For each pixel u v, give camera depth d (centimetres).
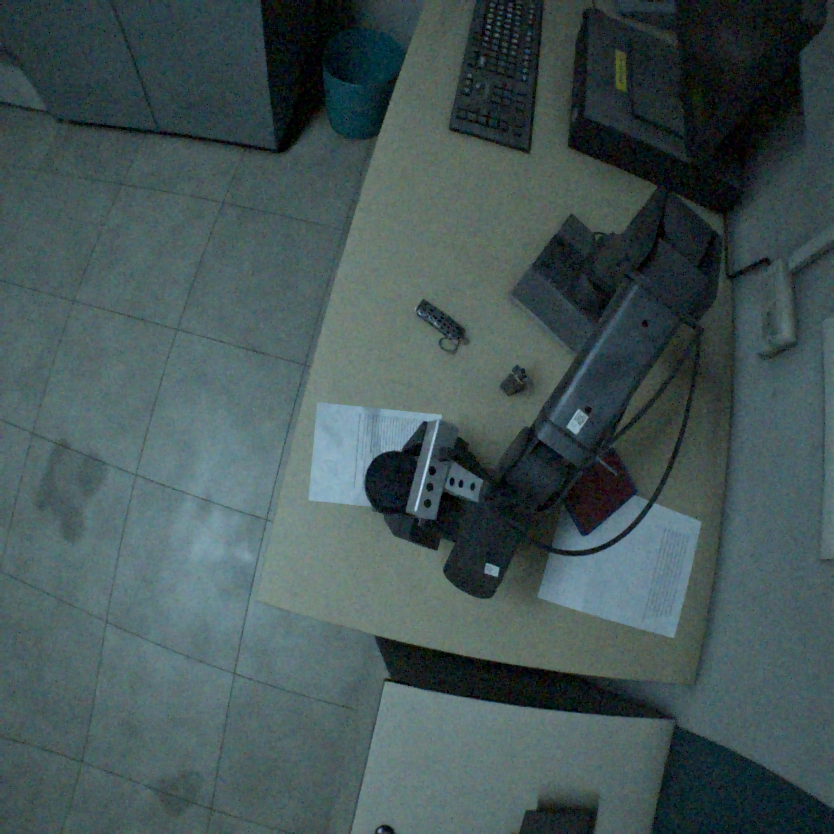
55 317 152.8
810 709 54.3
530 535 80.5
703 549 83.0
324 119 178.2
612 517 82.3
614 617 79.0
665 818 72.5
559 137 97.1
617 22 95.5
